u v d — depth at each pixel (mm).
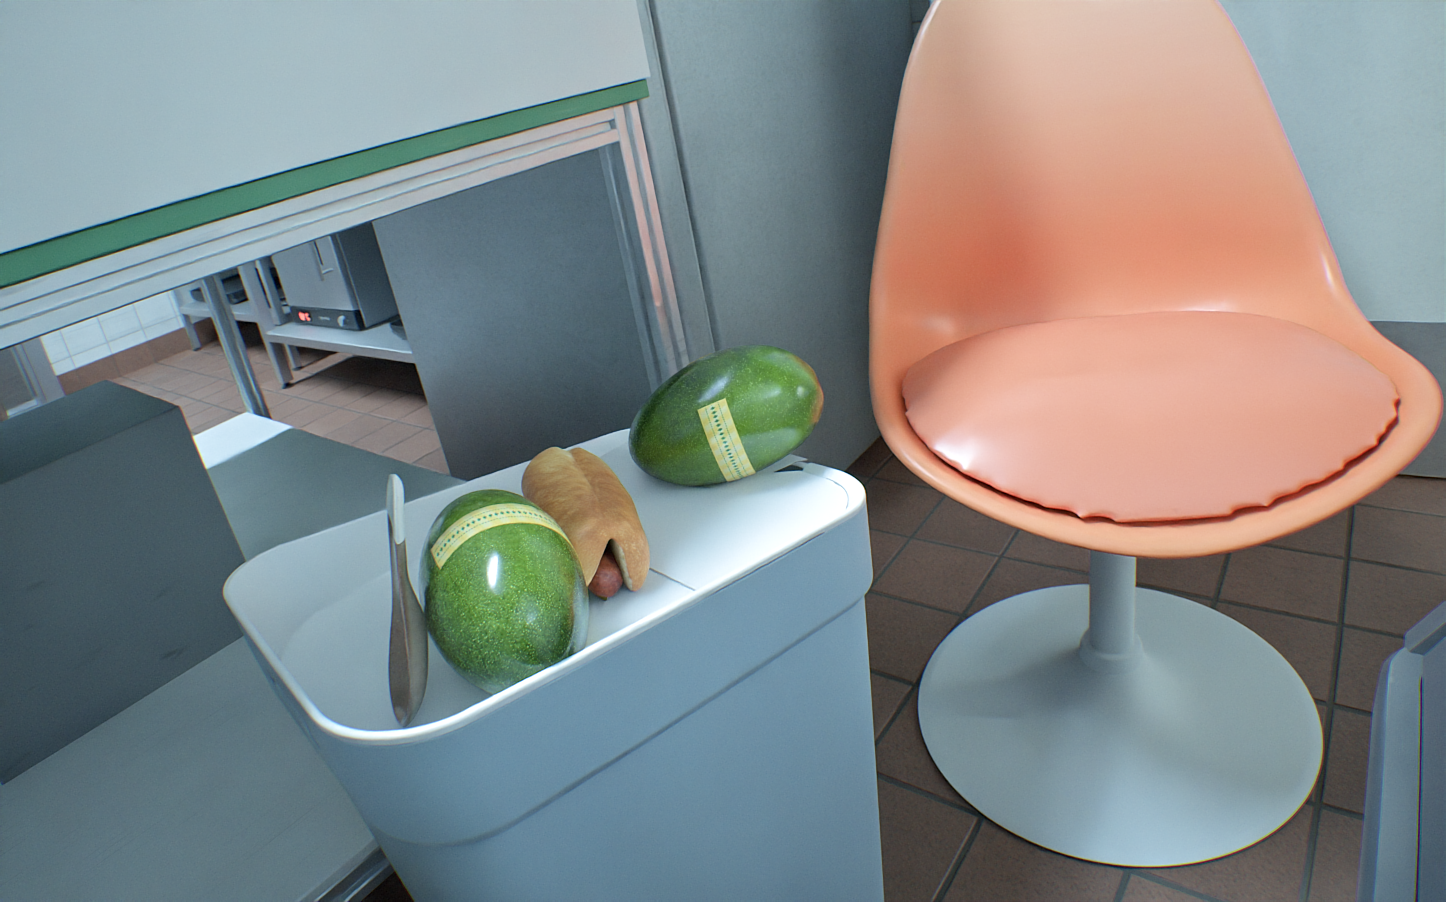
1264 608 1058
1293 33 1100
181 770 813
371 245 2466
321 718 361
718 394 581
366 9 621
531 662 388
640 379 1260
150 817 757
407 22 648
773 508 568
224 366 3219
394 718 439
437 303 1515
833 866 616
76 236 494
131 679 924
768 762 531
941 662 1087
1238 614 1058
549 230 1256
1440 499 1169
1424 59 1028
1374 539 1125
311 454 1555
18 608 832
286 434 1681
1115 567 880
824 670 555
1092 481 639
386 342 2296
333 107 610
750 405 575
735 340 1249
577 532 492
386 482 1379
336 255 2383
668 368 944
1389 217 1119
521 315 1377
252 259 590
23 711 839
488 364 1489
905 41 1593
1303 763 828
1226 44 852
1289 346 697
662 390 610
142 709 917
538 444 1489
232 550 1009
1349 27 1061
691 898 503
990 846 835
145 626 934
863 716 602
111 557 902
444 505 608
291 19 578
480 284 1413
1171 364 703
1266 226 859
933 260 971
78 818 767
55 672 862
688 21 1113
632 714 428
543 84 757
